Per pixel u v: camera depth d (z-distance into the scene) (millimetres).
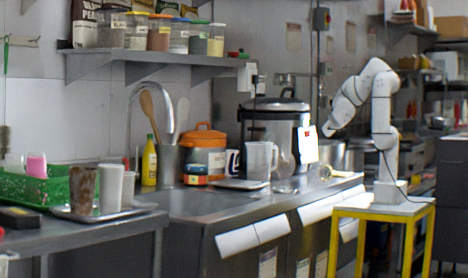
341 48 4252
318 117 3936
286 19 3657
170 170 2636
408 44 5491
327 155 3034
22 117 2323
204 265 1859
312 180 2644
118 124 2659
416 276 3696
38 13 2392
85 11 2396
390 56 5075
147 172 2615
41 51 2394
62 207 1847
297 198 2270
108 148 2615
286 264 2229
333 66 4142
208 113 3097
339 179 2630
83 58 2382
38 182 1960
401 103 5293
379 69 2420
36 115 2367
